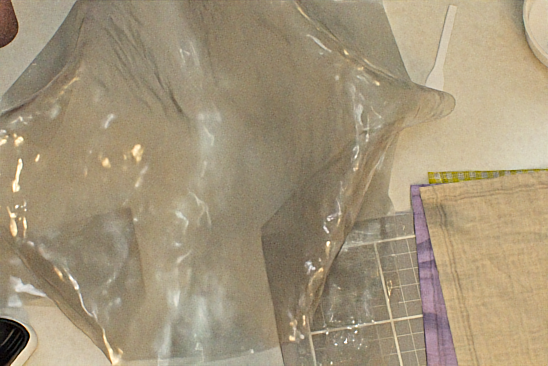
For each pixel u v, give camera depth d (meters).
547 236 0.679
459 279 0.666
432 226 0.679
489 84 0.725
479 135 0.711
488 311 0.659
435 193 0.688
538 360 0.649
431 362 0.648
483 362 0.647
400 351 0.652
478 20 0.744
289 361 0.647
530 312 0.660
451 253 0.673
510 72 0.729
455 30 0.740
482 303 0.661
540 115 0.718
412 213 0.685
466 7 0.747
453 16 0.742
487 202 0.686
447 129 0.712
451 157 0.704
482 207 0.685
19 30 0.727
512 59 0.733
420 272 0.669
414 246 0.677
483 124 0.714
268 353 0.651
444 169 0.701
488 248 0.675
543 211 0.685
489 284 0.666
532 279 0.668
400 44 0.734
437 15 0.744
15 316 0.654
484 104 0.720
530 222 0.682
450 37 0.738
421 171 0.700
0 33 0.706
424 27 0.740
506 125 0.714
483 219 0.682
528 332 0.655
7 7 0.693
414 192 0.691
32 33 0.727
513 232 0.679
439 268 0.669
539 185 0.693
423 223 0.681
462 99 0.720
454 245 0.675
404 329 0.657
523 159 0.706
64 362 0.644
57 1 0.737
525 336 0.654
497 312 0.659
